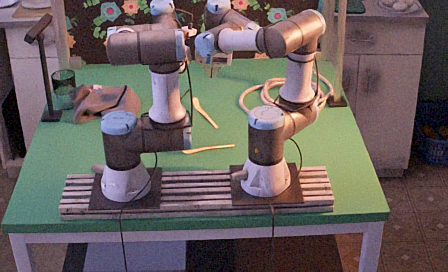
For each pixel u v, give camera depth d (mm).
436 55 3483
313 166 1937
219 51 1707
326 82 2366
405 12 2736
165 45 1544
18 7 2879
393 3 2802
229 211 1742
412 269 2687
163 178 1827
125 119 1673
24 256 1795
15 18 2809
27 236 1760
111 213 1737
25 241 1769
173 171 1928
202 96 2310
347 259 2755
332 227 1779
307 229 1779
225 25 1753
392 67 2893
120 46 1534
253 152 1709
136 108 2204
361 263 1875
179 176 1834
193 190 1779
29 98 2998
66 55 2483
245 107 2216
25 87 2970
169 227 1746
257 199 1730
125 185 1714
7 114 3193
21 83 2960
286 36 1561
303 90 1719
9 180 3277
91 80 2432
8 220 1738
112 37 1541
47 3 2859
